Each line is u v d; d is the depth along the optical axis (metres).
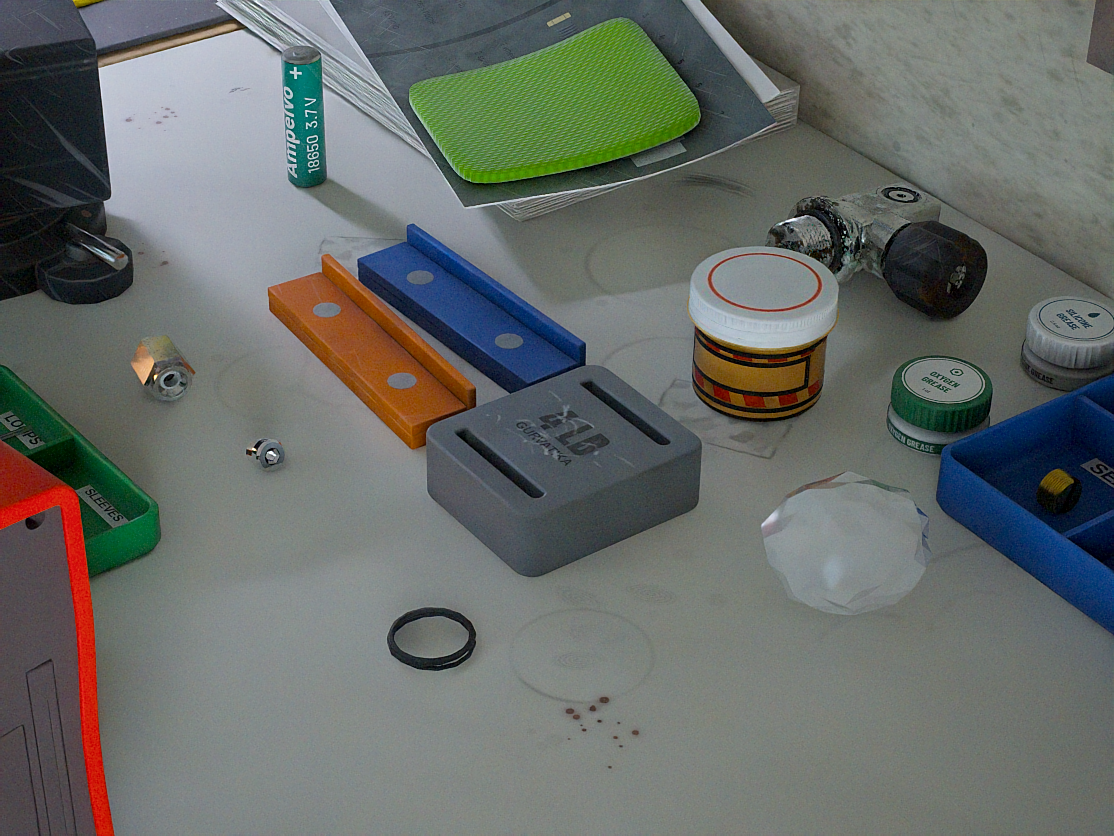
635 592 0.845
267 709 0.789
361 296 0.978
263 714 0.787
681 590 0.846
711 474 0.906
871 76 1.108
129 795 0.754
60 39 0.973
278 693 0.796
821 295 0.919
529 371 0.943
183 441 0.920
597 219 1.072
